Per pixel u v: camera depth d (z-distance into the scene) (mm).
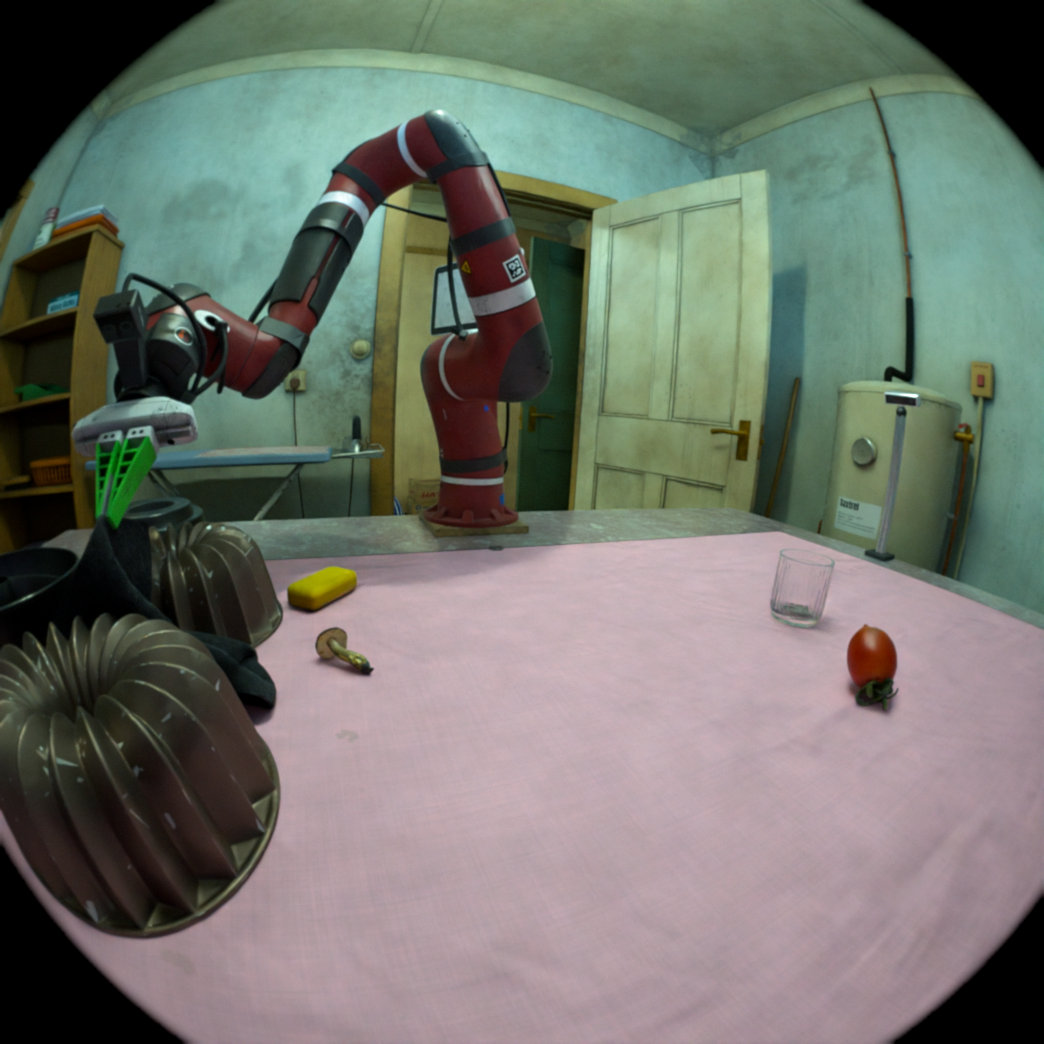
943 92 649
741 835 252
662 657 496
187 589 391
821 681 440
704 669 471
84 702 207
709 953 169
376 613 559
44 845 98
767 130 1698
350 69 1338
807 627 578
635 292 1870
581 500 2259
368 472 1908
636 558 859
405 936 177
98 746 141
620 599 658
